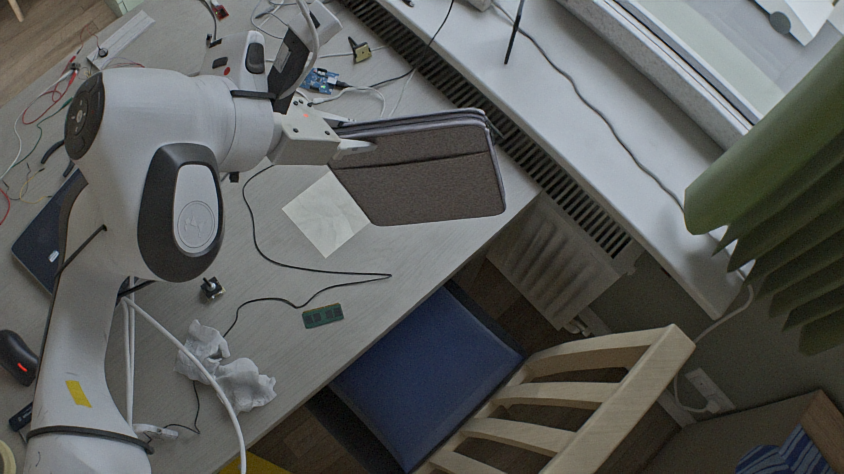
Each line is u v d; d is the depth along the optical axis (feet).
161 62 4.347
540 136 3.791
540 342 6.054
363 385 4.062
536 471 5.564
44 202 3.924
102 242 1.682
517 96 3.891
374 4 5.017
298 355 3.569
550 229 4.595
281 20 4.418
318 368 3.541
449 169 2.599
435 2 4.178
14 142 4.105
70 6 7.718
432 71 4.763
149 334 3.600
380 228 3.868
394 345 4.127
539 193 3.969
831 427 3.346
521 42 4.056
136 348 3.565
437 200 2.893
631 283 4.970
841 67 1.964
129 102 1.531
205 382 3.471
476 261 4.998
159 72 1.657
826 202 2.367
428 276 3.754
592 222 4.564
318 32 1.818
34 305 3.649
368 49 4.286
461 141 2.417
